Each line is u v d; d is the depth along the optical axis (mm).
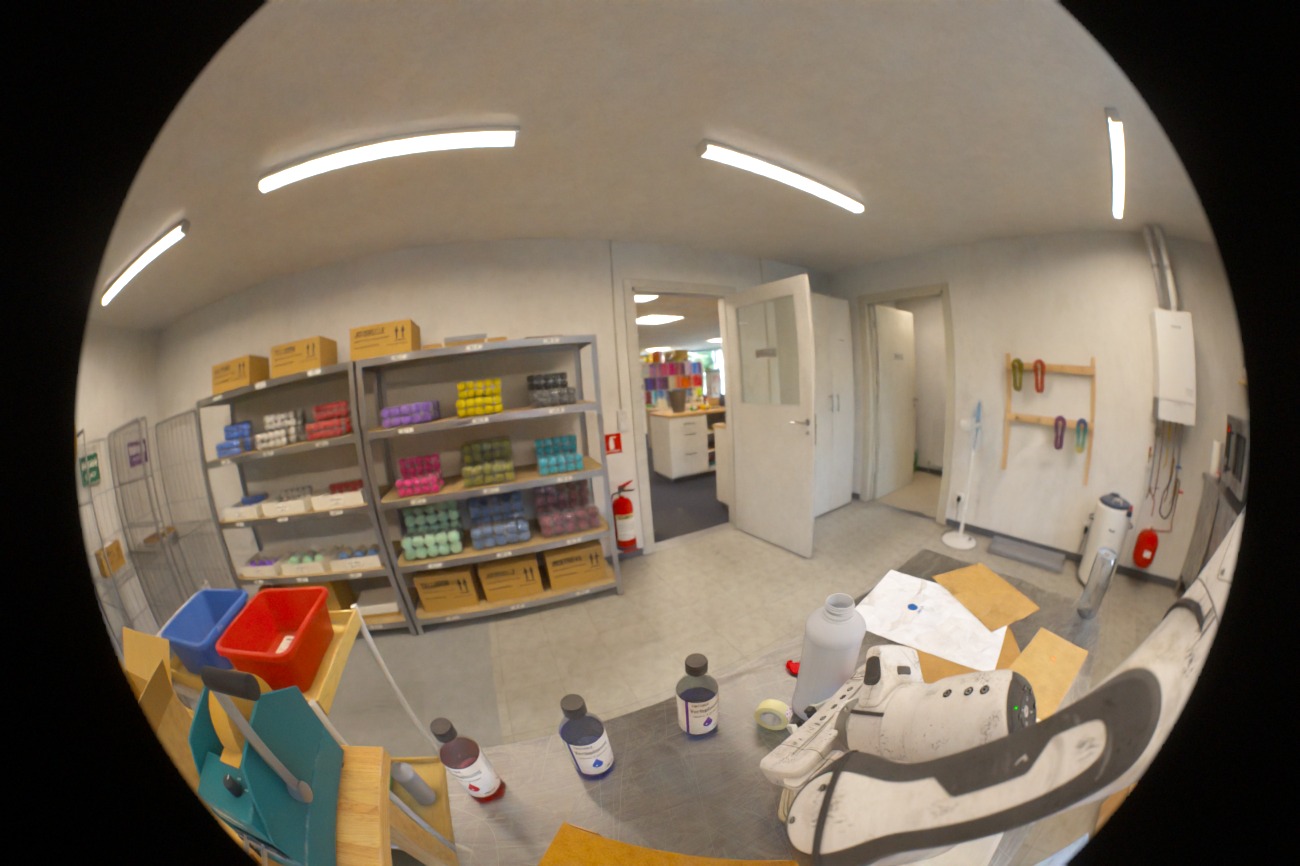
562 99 915
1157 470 718
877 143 1121
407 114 725
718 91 931
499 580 2054
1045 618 412
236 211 578
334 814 135
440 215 1597
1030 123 500
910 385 3636
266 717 144
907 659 272
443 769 765
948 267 2292
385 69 459
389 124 731
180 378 950
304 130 489
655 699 1413
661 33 626
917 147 1055
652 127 1170
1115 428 1119
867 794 116
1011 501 2048
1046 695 246
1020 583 560
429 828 431
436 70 573
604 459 2202
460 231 1880
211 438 1223
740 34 617
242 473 1413
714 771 359
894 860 77
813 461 2461
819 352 3100
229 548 1319
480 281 2160
